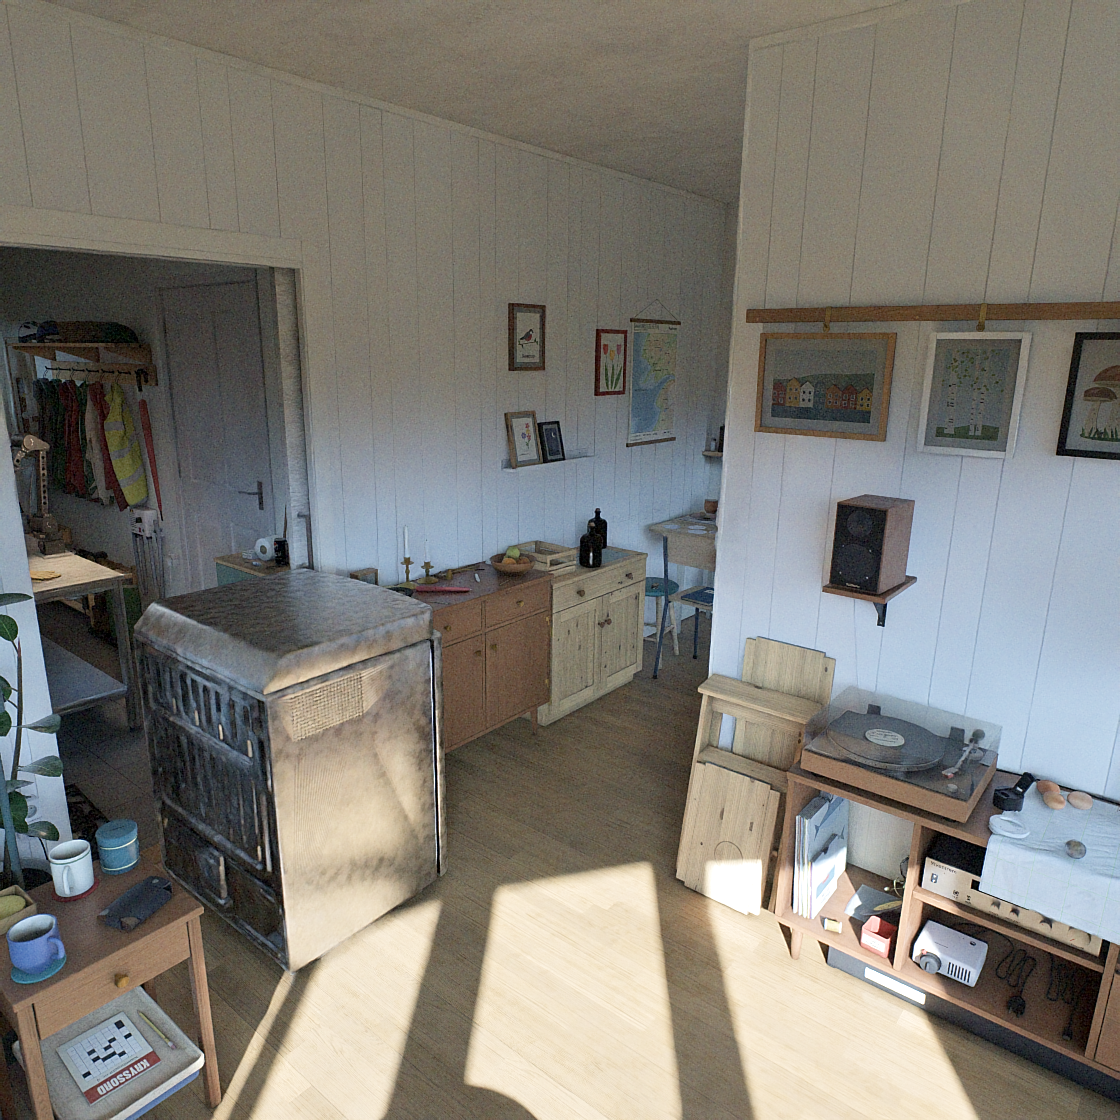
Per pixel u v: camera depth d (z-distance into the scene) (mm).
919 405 2250
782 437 2521
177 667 2369
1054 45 1906
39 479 3816
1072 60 1890
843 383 2350
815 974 2344
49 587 3405
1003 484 2154
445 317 3393
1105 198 1900
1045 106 1940
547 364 3944
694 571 5466
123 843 1873
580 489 4323
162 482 4819
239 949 2417
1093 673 2103
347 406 3092
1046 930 1906
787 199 2372
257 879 2324
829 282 2342
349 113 2883
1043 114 1945
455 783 3360
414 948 2431
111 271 4729
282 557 3619
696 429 5161
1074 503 2058
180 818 2567
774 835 2554
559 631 3753
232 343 4058
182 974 2317
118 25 2257
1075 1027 1977
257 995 2245
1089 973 2151
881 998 2258
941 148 2097
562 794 3286
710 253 4929
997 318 2074
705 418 5226
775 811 2538
